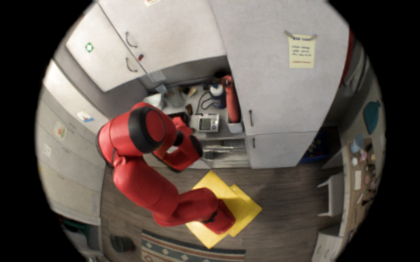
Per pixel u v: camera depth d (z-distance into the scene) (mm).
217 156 1825
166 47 601
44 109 941
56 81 493
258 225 1412
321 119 710
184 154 670
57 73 433
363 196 533
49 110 1079
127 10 376
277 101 655
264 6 281
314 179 1425
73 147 1692
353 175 676
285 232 1266
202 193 480
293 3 233
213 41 566
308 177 1465
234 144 1831
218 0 289
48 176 960
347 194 685
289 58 434
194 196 476
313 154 1547
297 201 1391
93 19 337
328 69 411
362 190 566
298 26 307
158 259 1438
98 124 1041
